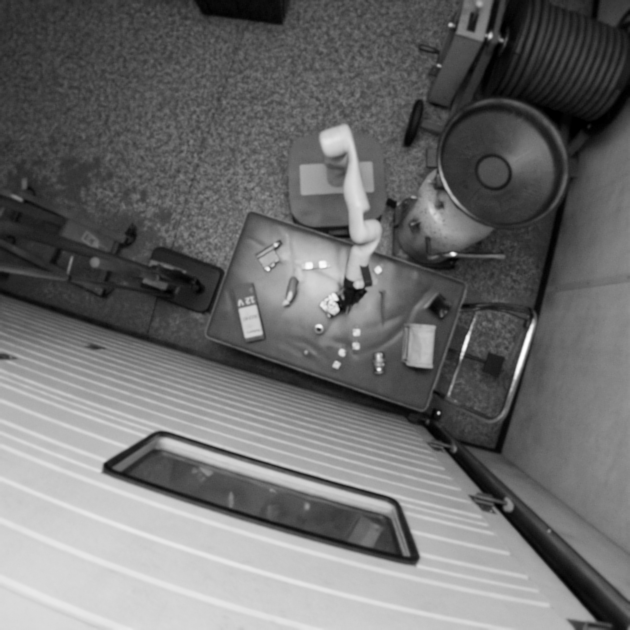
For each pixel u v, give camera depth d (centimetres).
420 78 248.1
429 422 231.3
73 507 63.8
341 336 192.1
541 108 246.2
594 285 185.8
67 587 46.4
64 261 248.9
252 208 247.6
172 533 65.9
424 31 249.0
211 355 245.3
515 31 159.7
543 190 132.0
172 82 251.0
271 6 230.2
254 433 133.4
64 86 252.5
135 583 51.5
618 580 99.6
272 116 249.0
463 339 243.0
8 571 45.2
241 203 247.8
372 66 248.9
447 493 124.4
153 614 47.1
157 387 152.4
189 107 250.2
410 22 249.3
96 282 156.8
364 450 148.4
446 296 191.8
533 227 244.1
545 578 81.9
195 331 246.0
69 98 252.1
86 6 254.1
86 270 248.4
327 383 243.7
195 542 65.4
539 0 154.4
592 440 157.5
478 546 92.0
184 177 248.9
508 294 243.3
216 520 74.3
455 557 83.8
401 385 191.0
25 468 69.7
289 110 248.9
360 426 184.7
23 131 252.1
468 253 153.6
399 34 249.2
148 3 253.1
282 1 230.0
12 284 249.2
